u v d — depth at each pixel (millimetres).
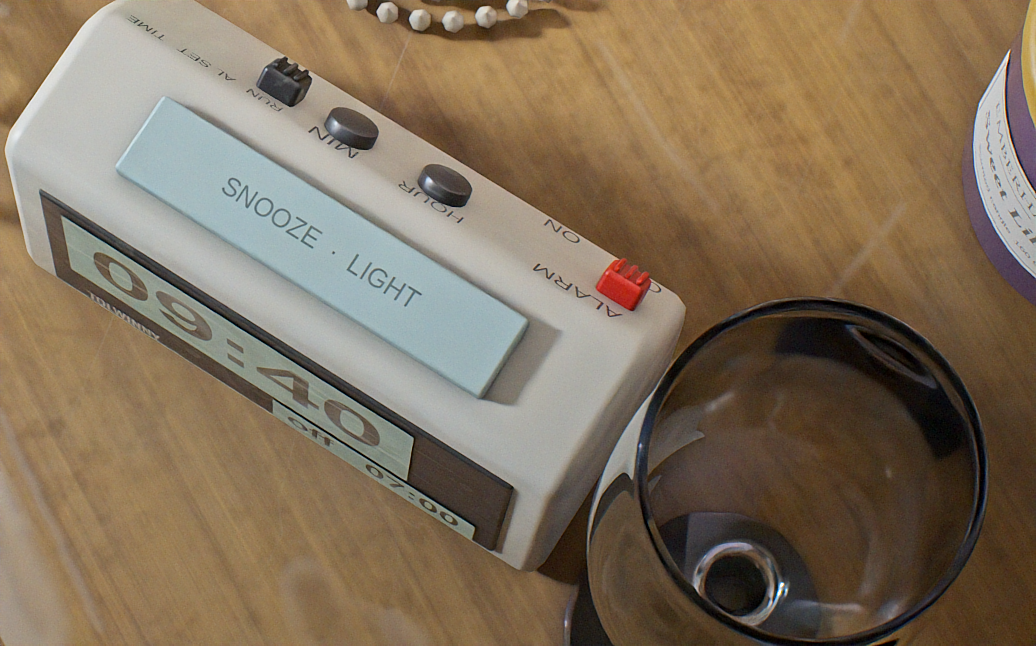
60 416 671
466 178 623
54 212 625
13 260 682
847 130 676
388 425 607
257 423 667
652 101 682
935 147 673
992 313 662
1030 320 661
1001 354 659
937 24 682
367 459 639
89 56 617
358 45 690
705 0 687
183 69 615
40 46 696
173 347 659
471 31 689
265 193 602
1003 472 651
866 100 678
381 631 652
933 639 642
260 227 600
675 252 671
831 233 670
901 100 677
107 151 610
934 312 663
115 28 619
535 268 600
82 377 673
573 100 683
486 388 588
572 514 643
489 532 631
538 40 688
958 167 672
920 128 675
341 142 612
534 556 634
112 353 674
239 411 668
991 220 646
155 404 670
